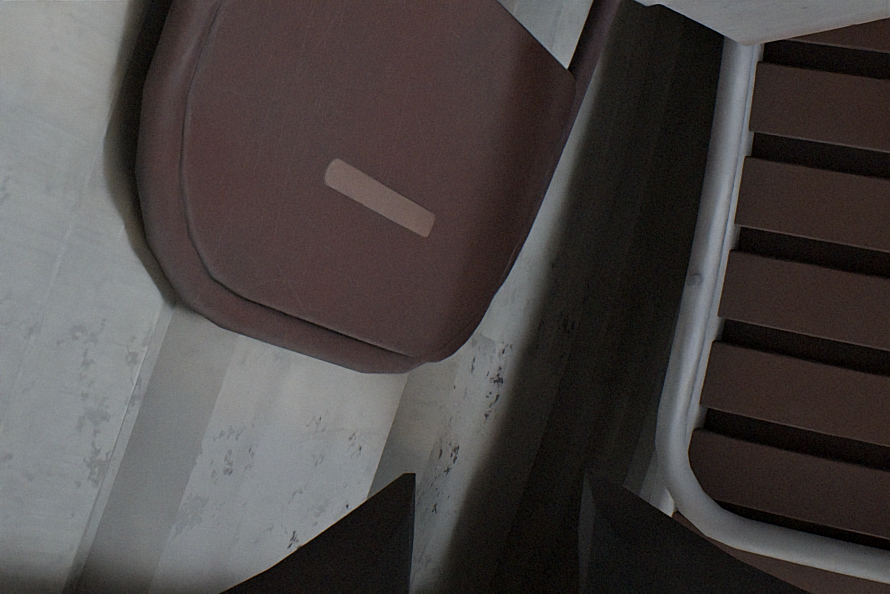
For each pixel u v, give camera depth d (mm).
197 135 672
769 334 792
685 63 1326
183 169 672
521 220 953
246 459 809
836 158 769
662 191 1332
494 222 923
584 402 1235
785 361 757
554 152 969
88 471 697
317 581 120
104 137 677
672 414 774
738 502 768
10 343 643
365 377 907
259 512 828
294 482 854
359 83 760
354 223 793
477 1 832
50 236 655
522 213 951
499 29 860
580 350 1242
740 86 769
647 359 1369
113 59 673
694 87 1363
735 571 110
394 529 135
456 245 891
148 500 764
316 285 781
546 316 1139
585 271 1181
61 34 645
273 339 767
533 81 912
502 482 1119
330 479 893
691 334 772
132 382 715
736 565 111
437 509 1024
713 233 771
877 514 699
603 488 144
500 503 1120
